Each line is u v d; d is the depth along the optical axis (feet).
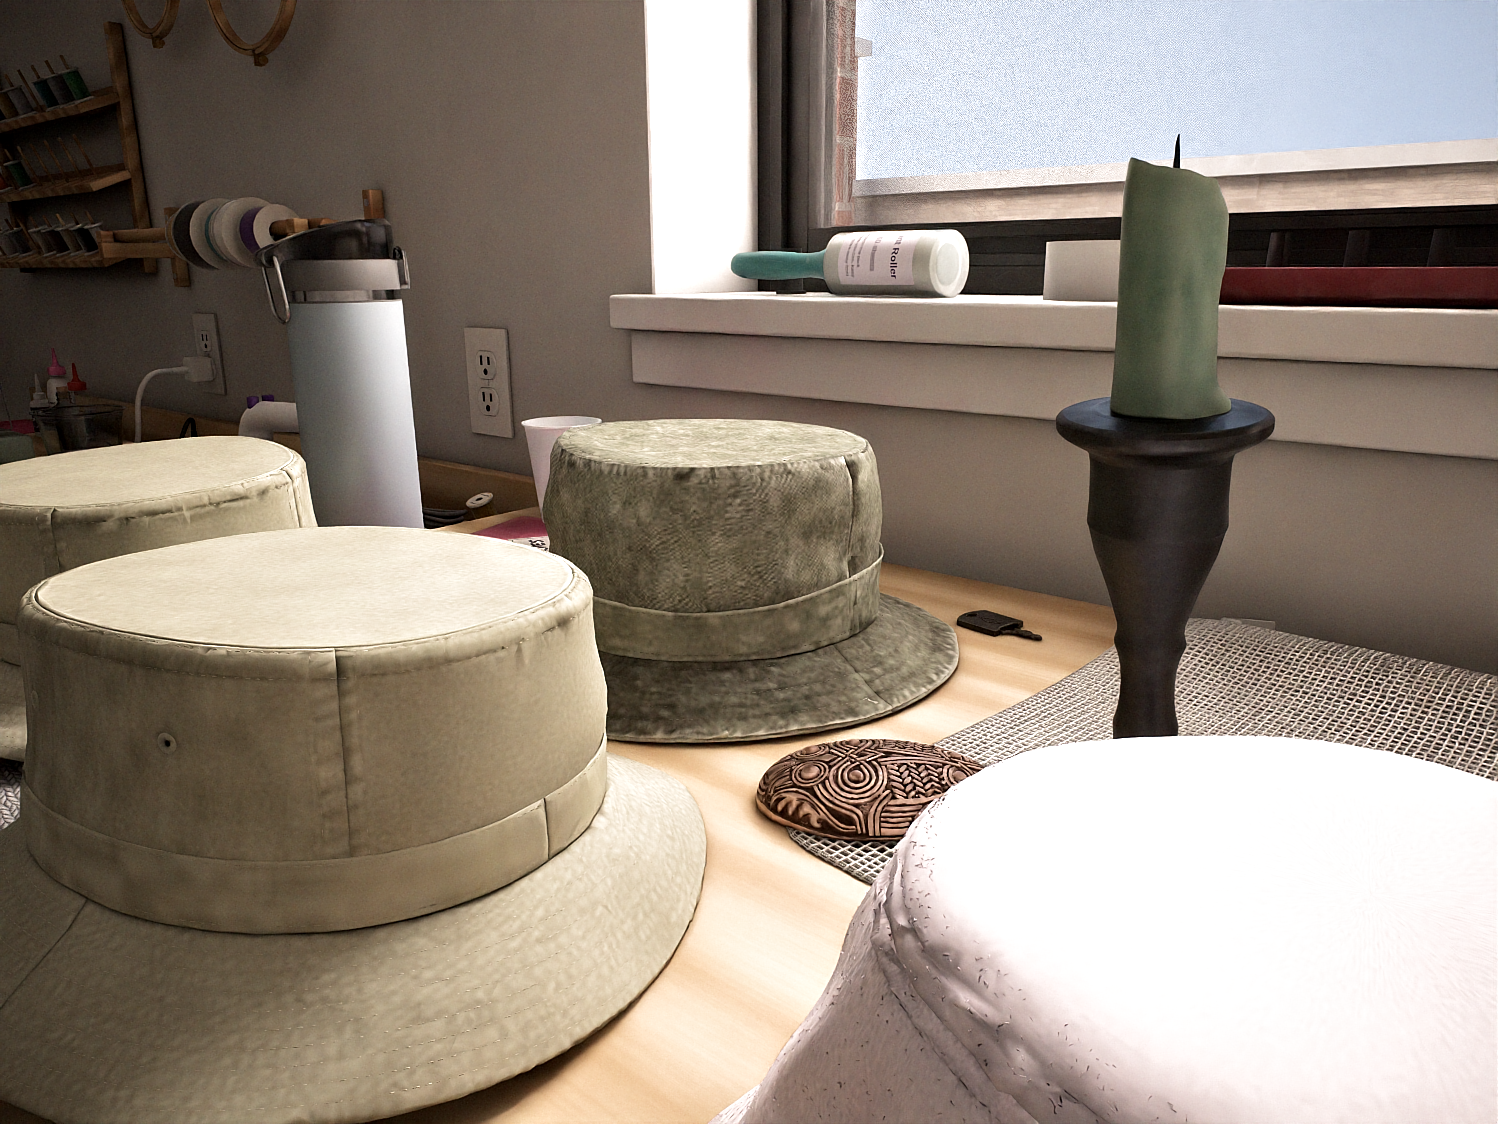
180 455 1.964
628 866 1.163
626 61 3.014
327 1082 0.873
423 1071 0.899
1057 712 1.774
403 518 2.539
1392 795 0.620
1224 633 2.118
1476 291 1.845
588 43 3.092
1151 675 1.047
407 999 0.932
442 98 3.564
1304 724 1.692
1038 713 1.768
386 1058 0.896
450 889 1.000
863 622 1.913
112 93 4.931
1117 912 0.516
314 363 2.384
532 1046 0.962
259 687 0.916
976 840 0.582
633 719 1.687
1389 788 0.627
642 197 3.082
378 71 3.757
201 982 0.933
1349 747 0.682
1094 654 2.045
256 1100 0.856
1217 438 0.900
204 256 4.087
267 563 1.248
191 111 4.675
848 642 1.868
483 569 1.235
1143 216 0.907
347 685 0.930
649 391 3.227
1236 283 2.087
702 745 1.662
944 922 0.527
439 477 3.910
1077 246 2.340
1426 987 0.462
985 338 2.381
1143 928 0.505
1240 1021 0.443
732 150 3.295
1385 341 1.891
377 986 0.937
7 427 6.173
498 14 3.308
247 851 0.939
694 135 3.156
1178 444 0.903
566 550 1.828
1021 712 1.778
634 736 1.666
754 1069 0.989
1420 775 0.642
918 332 2.486
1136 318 0.937
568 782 1.118
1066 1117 0.431
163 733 0.940
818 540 1.795
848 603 1.866
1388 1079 0.412
